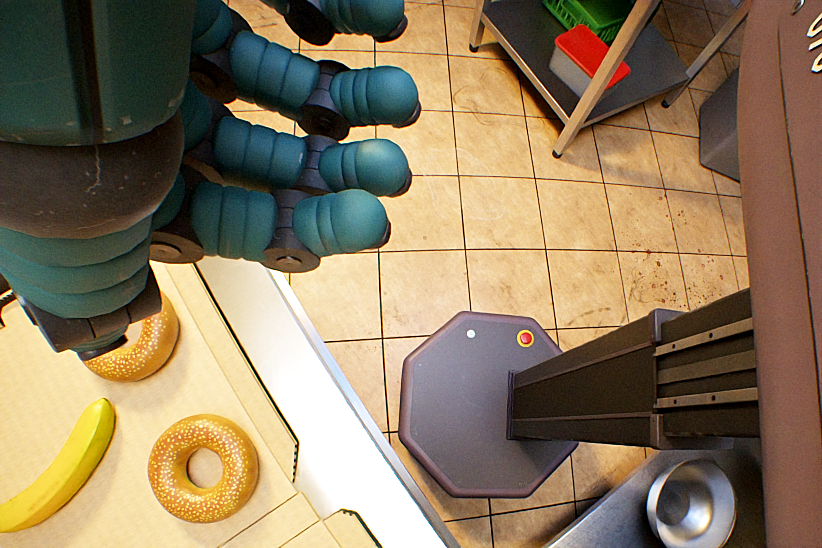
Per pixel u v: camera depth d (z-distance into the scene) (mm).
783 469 90
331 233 80
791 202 90
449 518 1267
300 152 85
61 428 335
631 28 951
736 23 1254
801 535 83
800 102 87
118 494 338
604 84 1152
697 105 1761
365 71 83
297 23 78
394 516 392
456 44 1537
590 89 1187
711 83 1810
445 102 1482
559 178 1529
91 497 332
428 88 1477
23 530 314
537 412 879
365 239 82
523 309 1417
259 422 375
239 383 375
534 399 906
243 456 342
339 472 388
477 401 1081
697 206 1655
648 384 476
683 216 1629
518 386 1036
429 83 1482
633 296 1516
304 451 384
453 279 1383
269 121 1332
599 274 1500
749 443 1070
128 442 347
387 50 1469
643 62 1477
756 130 103
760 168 101
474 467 1054
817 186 82
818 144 82
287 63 79
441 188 1423
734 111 1484
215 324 375
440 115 1468
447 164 1443
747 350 333
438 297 1363
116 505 336
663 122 1694
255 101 83
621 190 1581
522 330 1134
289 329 398
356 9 72
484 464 1060
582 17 1331
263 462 372
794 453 87
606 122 1624
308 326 1034
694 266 1601
